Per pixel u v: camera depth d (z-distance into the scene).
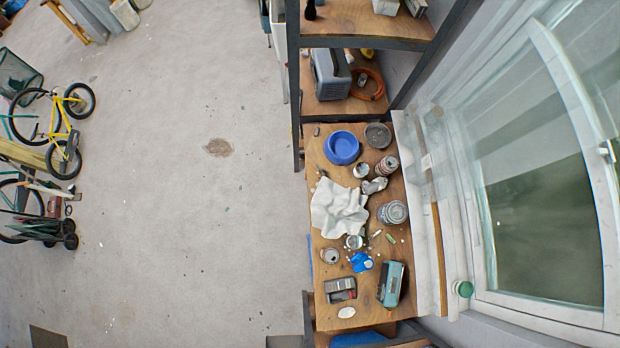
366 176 0.938
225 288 1.575
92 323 1.446
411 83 0.745
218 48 2.129
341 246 0.869
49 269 1.543
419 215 0.774
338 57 0.866
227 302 1.549
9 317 1.350
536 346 0.290
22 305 1.412
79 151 1.854
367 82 1.010
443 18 0.560
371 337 0.847
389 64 1.019
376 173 0.927
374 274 0.841
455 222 0.659
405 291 0.821
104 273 1.569
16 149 1.212
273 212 1.718
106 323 1.457
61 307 1.457
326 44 0.576
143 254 1.623
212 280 1.588
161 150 1.845
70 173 1.676
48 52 2.317
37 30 2.556
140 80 2.050
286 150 1.840
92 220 1.682
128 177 1.784
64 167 1.630
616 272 0.178
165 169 1.802
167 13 2.329
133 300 1.525
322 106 0.974
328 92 0.909
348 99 0.985
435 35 0.519
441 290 0.655
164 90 2.005
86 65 2.161
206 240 1.662
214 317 1.517
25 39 2.529
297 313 1.535
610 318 0.168
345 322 0.795
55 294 1.485
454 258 0.631
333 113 0.966
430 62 0.686
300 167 1.805
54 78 2.146
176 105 1.957
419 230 0.761
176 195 1.747
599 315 0.192
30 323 1.371
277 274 1.606
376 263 0.852
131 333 1.451
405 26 0.552
